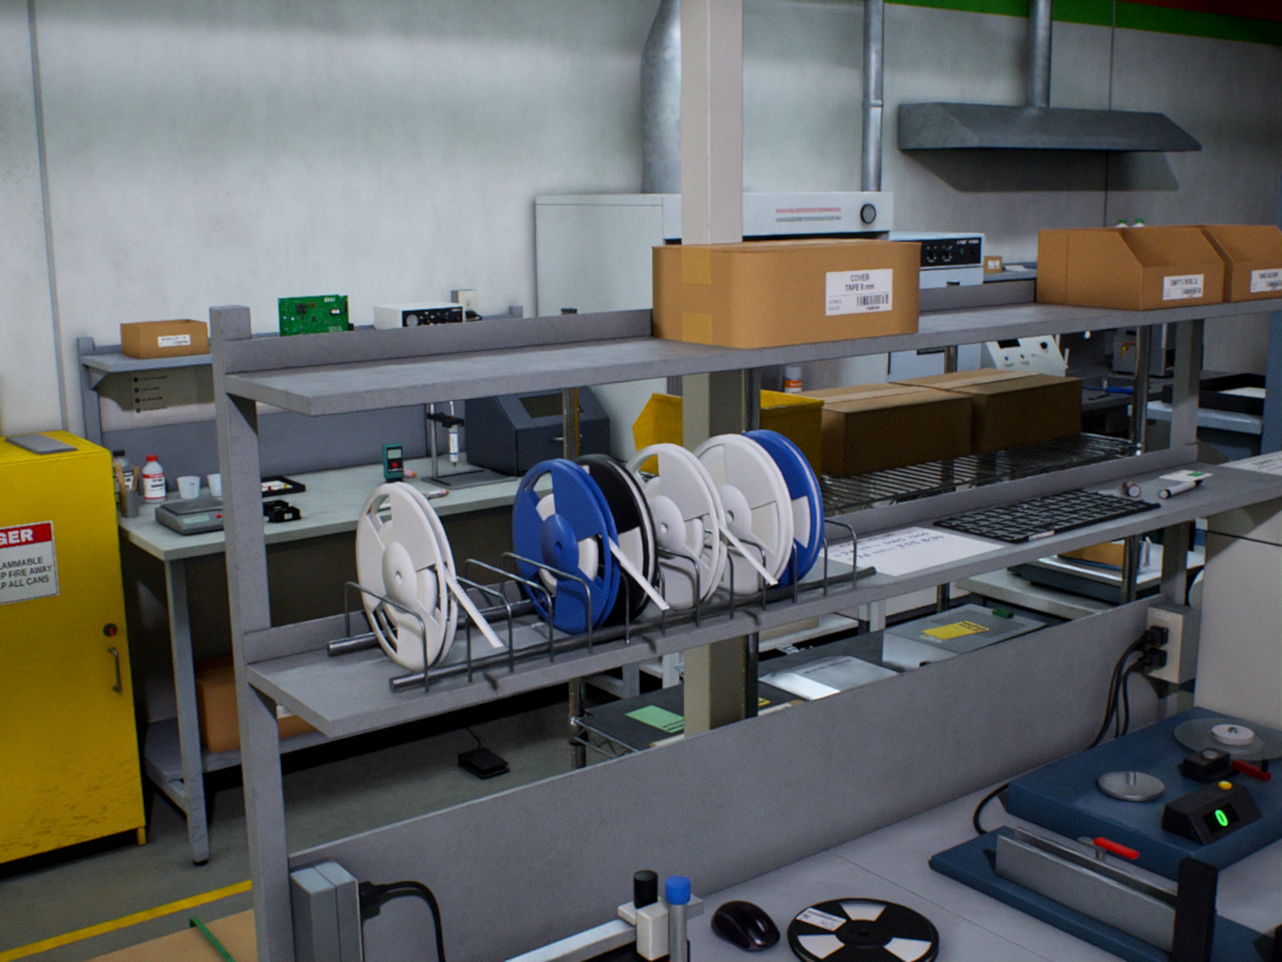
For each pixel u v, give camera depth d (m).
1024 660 2.156
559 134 4.988
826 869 1.901
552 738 4.769
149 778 4.451
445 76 4.691
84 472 3.731
